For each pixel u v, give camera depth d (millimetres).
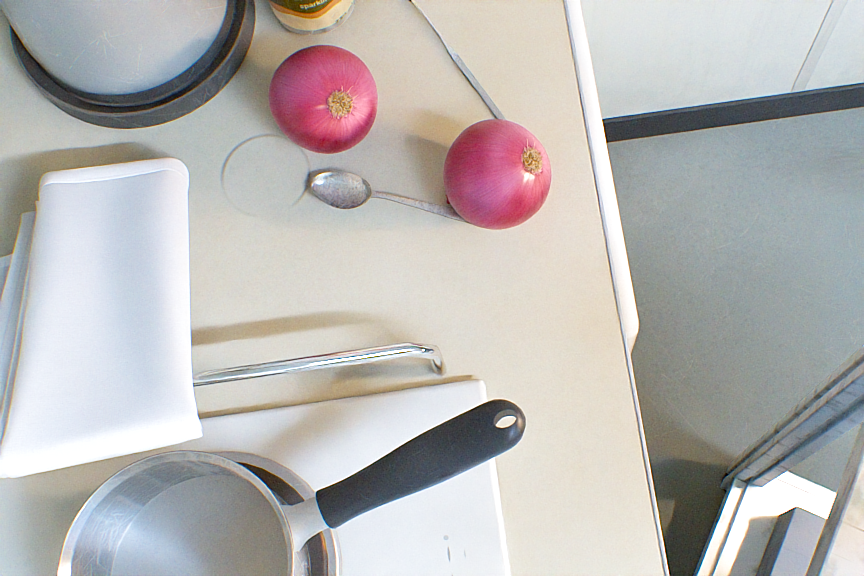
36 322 640
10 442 591
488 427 604
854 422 1002
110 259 682
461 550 693
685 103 1673
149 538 682
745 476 1423
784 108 1723
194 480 692
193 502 688
